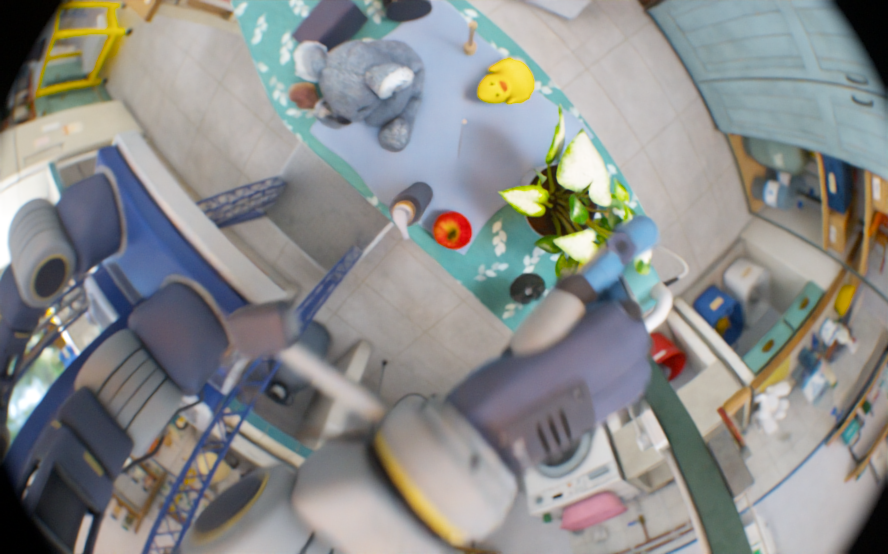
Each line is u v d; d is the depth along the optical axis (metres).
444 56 0.365
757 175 1.031
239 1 0.271
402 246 1.488
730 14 0.342
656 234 0.105
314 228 1.261
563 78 1.034
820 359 0.632
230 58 0.946
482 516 0.071
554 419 0.090
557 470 1.415
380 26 0.337
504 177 0.461
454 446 0.082
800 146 0.480
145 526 0.452
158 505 0.590
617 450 1.238
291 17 0.313
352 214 1.225
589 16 0.847
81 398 0.093
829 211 0.474
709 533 0.191
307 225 1.254
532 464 0.093
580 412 0.092
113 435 0.113
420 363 1.882
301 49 0.219
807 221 0.779
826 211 0.481
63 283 0.137
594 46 0.928
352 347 1.847
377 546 0.067
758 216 1.114
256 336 0.087
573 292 0.107
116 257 0.256
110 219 0.202
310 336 1.600
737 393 0.317
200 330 0.262
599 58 0.957
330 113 0.364
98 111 0.645
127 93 0.874
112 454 0.099
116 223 0.216
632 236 0.106
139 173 0.233
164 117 1.054
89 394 0.107
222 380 0.422
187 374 0.239
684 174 1.177
